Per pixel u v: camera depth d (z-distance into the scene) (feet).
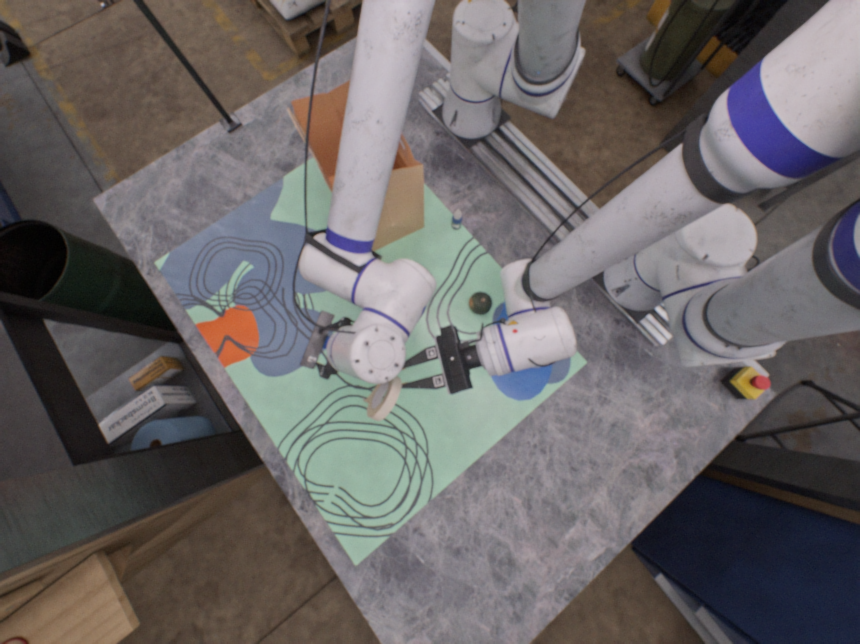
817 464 3.435
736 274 2.117
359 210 1.641
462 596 2.658
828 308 0.999
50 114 6.623
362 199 1.612
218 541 4.940
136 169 6.337
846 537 3.017
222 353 3.094
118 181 6.282
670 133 6.099
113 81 6.792
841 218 0.896
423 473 2.857
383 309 1.731
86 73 6.840
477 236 3.343
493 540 2.745
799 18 4.061
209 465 3.203
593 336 3.114
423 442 2.912
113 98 6.700
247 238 3.347
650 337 3.054
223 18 7.142
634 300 2.880
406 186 2.623
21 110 6.647
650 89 6.322
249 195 3.457
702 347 2.018
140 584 4.823
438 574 2.693
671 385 3.011
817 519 3.305
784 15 4.143
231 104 6.653
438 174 3.500
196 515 3.976
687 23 5.423
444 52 6.911
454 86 3.030
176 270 3.276
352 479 2.850
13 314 3.017
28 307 3.062
